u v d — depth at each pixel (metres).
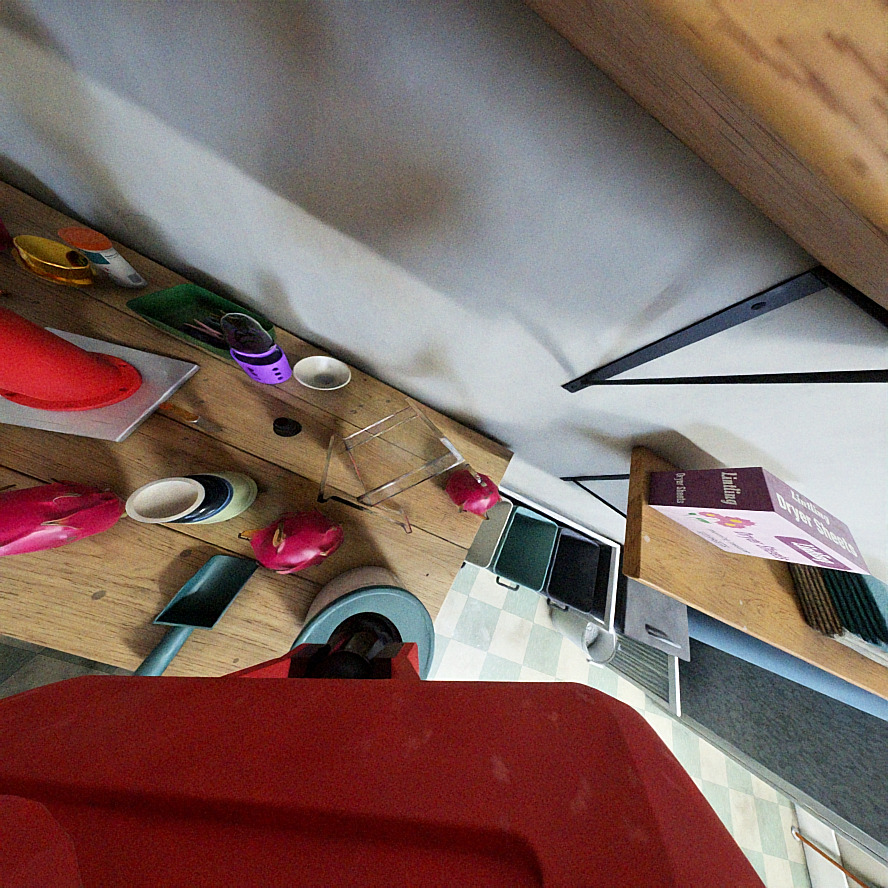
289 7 0.144
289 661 0.097
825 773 0.710
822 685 0.648
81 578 0.252
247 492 0.311
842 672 0.314
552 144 0.151
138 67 0.199
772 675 0.879
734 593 0.303
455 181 0.184
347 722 0.053
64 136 0.289
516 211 0.186
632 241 0.175
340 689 0.064
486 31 0.126
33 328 0.232
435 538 0.402
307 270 0.326
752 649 0.756
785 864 1.179
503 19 0.122
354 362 0.503
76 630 0.237
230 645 0.269
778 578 0.353
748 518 0.248
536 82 0.134
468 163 0.173
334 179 0.216
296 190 0.237
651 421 0.323
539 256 0.206
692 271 0.177
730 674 0.946
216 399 0.371
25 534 0.204
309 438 0.397
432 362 0.398
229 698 0.064
